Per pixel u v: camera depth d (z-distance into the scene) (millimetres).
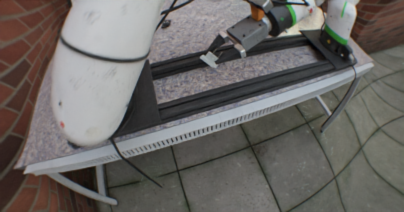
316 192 1084
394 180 976
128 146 439
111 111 197
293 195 1105
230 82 545
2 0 608
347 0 386
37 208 502
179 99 465
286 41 603
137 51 170
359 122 1374
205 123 469
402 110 1396
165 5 932
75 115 170
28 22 673
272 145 1358
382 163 1057
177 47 666
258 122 1489
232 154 1340
